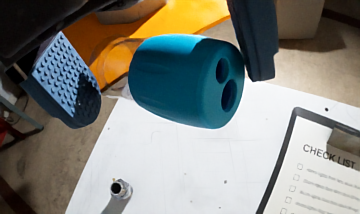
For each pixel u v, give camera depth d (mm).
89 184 304
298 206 226
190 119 88
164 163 298
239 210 247
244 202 250
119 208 278
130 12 478
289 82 1311
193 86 79
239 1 63
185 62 81
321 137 259
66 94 106
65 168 1351
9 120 1618
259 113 303
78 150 1398
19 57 70
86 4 57
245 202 250
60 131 1511
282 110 297
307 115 281
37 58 93
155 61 89
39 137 1532
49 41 103
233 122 306
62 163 1375
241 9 65
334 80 1237
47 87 94
